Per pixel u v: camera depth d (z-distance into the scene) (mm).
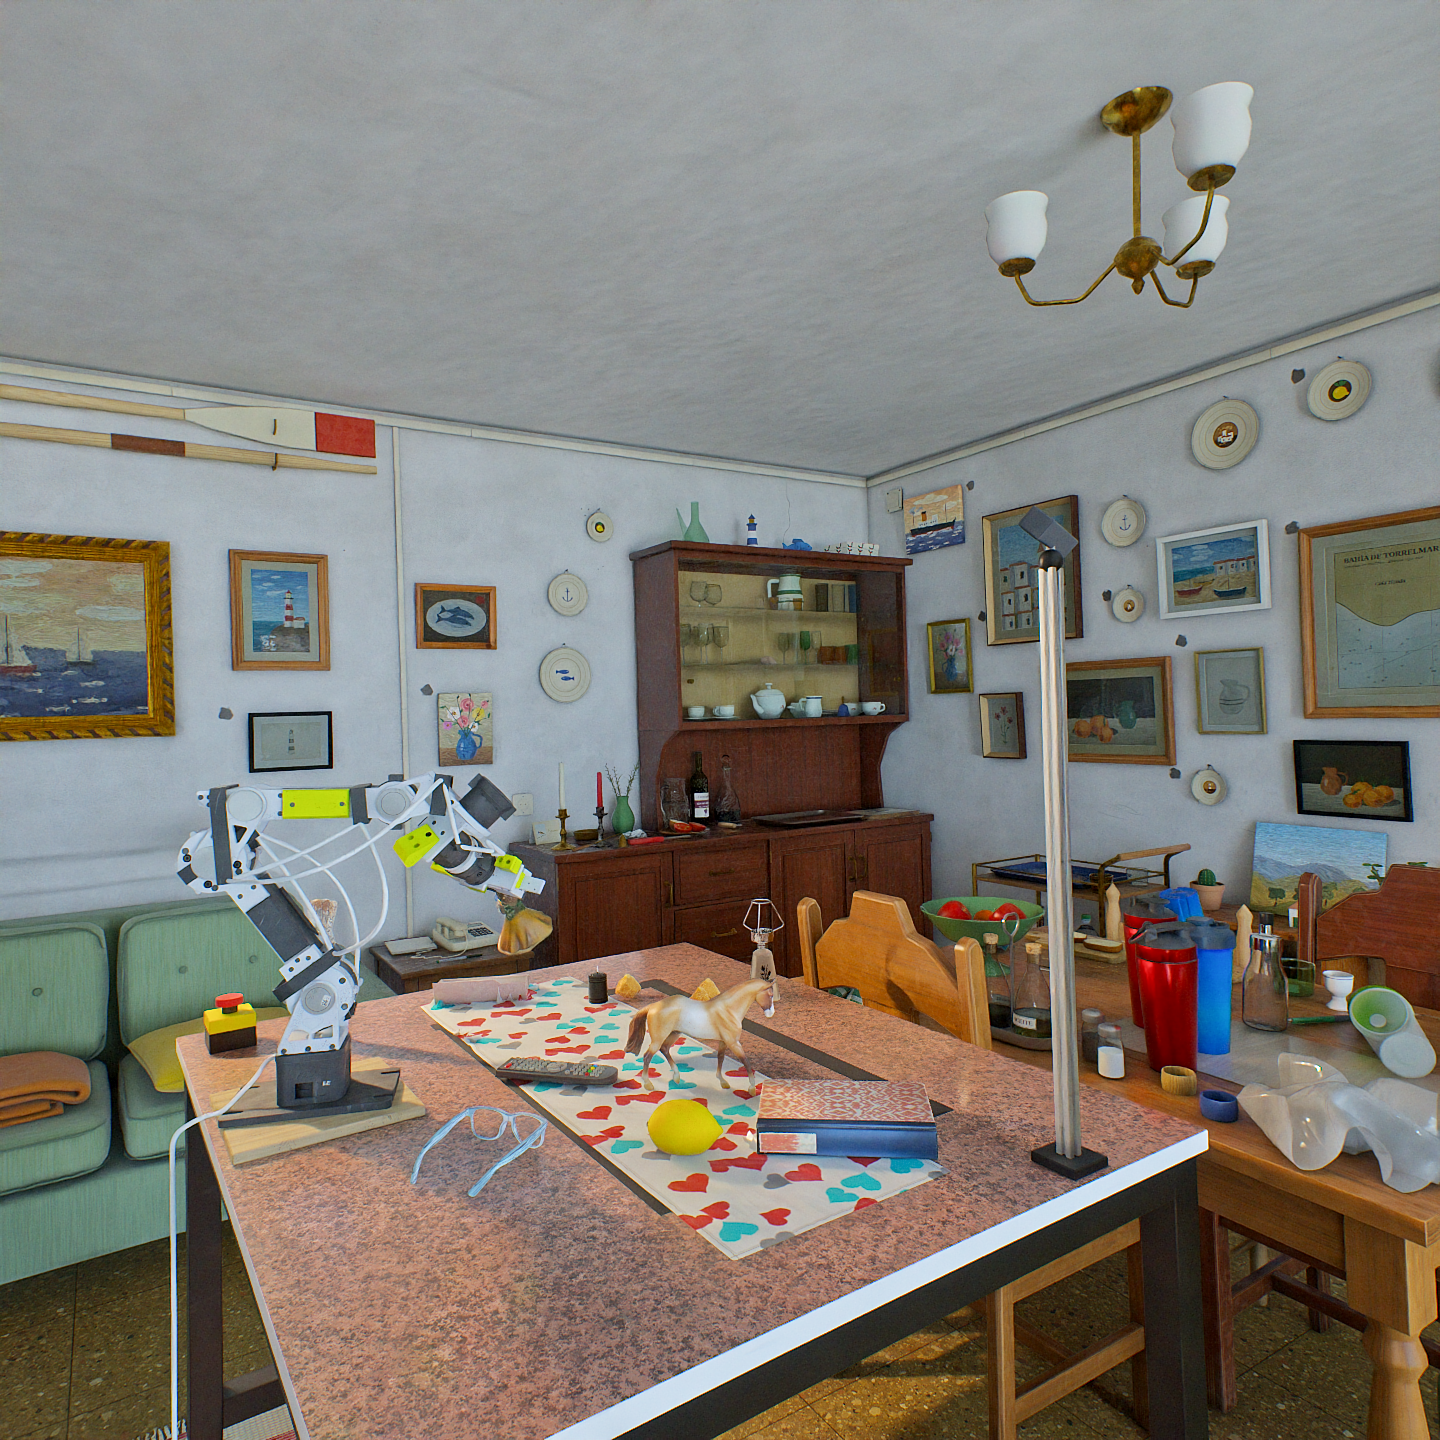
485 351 2945
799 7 1552
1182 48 1684
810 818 4201
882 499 4612
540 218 2172
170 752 3135
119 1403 1979
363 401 3382
